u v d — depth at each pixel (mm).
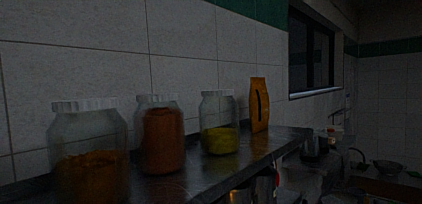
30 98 419
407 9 2926
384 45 3109
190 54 725
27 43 414
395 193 2232
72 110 317
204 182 425
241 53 955
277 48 1225
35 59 423
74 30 471
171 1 663
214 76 821
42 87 432
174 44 674
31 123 421
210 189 402
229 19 883
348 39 2716
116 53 539
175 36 676
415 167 3022
